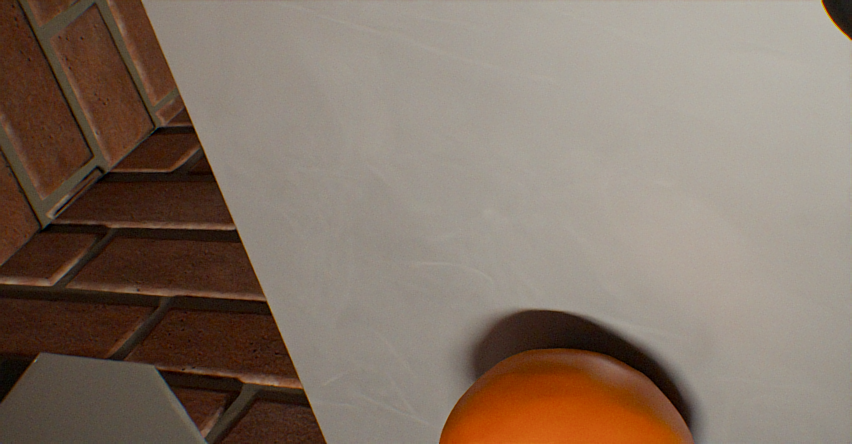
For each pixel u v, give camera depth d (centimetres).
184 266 87.2
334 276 35.4
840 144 26.2
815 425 30.9
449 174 31.4
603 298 31.5
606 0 26.6
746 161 27.4
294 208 34.5
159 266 88.2
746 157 27.4
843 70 25.2
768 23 25.4
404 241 33.4
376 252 34.1
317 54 31.0
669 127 27.8
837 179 26.7
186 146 104.4
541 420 29.4
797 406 30.8
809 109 26.1
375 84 30.7
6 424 6.1
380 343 36.2
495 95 29.3
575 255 31.1
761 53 25.8
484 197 31.3
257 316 79.1
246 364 74.9
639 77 27.4
